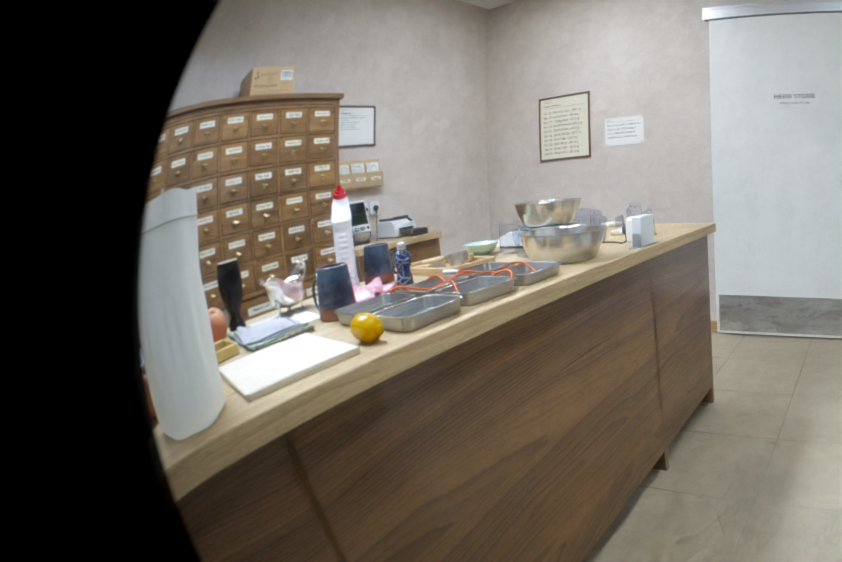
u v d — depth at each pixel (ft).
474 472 2.740
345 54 6.885
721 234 10.812
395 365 2.073
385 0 7.467
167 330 0.824
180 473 0.719
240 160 4.344
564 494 3.762
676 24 10.031
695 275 6.899
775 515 5.116
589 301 4.185
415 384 2.307
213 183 3.858
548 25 10.671
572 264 4.234
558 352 3.734
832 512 5.113
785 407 7.719
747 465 6.133
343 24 6.573
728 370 9.269
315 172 5.966
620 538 4.718
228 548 0.926
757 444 6.641
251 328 2.209
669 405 6.084
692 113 10.467
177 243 0.876
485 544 2.757
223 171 4.028
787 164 10.126
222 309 4.265
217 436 1.007
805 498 5.399
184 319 0.932
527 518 3.246
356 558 1.719
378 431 2.021
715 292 11.339
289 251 5.607
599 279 4.148
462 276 3.396
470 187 11.455
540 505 3.422
